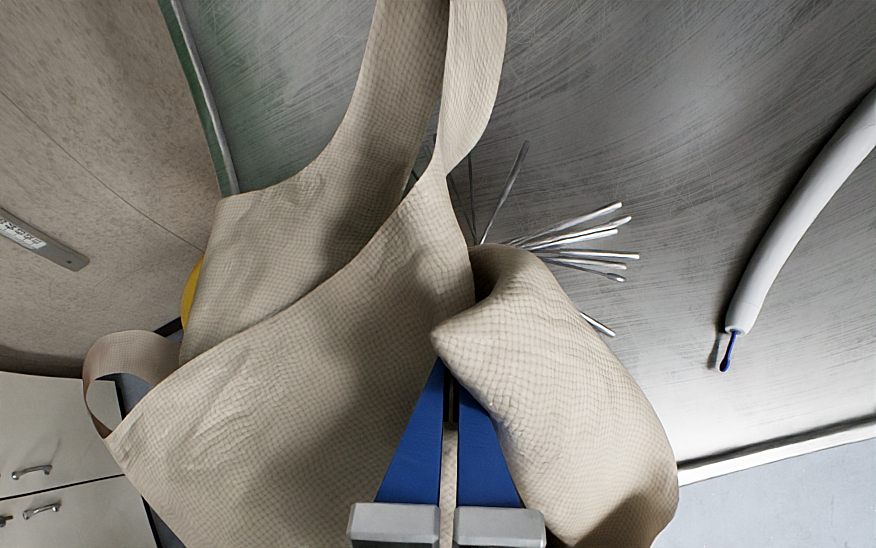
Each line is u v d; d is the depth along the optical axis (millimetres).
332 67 219
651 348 234
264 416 188
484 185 225
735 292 210
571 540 203
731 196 205
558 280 234
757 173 202
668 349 232
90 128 454
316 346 195
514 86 208
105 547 1023
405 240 152
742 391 229
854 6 192
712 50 196
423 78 184
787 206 195
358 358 194
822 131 198
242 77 227
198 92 223
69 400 953
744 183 203
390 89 184
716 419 236
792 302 212
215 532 196
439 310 160
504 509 118
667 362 235
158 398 189
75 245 605
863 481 978
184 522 201
